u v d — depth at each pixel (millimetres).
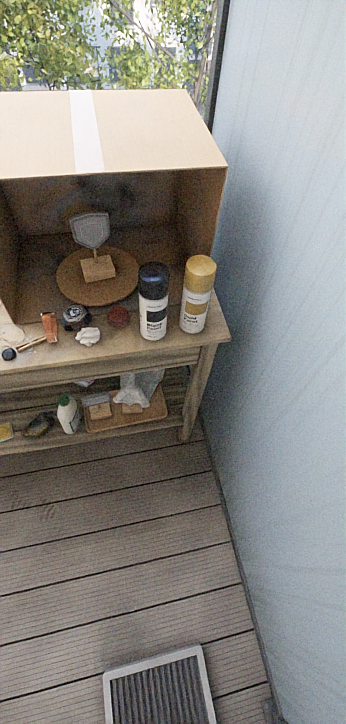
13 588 1203
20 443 1248
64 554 1271
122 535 1319
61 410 1128
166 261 948
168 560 1281
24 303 834
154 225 1034
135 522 1348
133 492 1410
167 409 1360
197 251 835
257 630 1109
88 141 591
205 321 842
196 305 729
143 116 660
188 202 852
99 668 1098
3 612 1163
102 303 821
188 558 1289
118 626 1162
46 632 1141
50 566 1247
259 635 1102
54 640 1131
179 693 1045
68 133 604
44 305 834
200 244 800
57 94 694
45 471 1434
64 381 878
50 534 1305
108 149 580
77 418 1246
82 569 1248
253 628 1205
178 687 1052
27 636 1132
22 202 888
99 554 1278
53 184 865
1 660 1094
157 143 602
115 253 923
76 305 774
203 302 725
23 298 843
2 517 1327
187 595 1223
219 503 1406
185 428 1388
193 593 1228
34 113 640
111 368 872
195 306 732
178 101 710
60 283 849
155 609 1195
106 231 778
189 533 1337
